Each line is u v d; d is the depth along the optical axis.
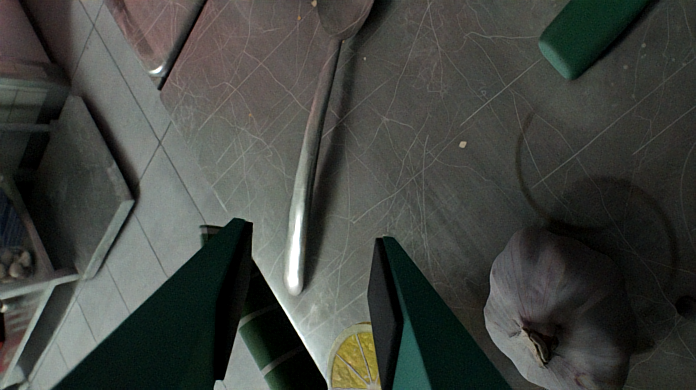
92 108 1.875
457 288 0.218
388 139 0.231
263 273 0.280
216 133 0.292
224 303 0.078
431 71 0.217
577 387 0.158
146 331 0.065
